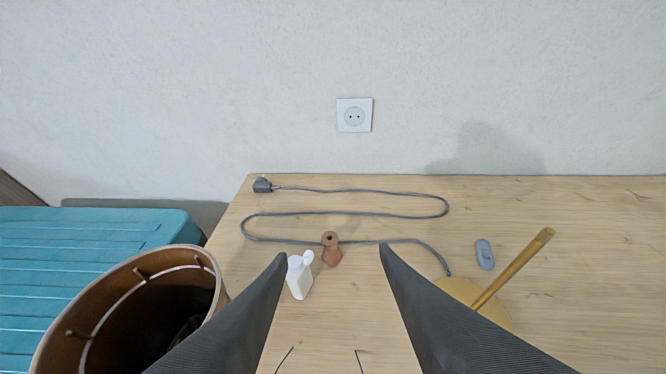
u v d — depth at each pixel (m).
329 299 0.385
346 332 0.347
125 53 0.474
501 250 0.444
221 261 0.447
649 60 0.433
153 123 0.584
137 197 0.787
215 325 0.054
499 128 0.543
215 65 0.481
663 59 0.430
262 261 0.444
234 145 0.617
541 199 0.544
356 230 0.493
